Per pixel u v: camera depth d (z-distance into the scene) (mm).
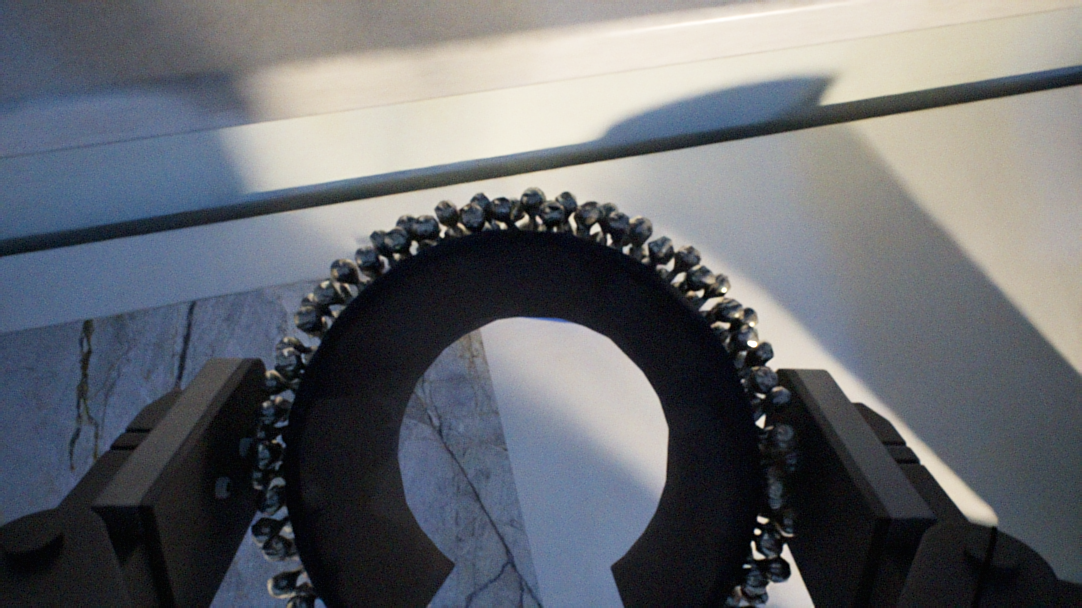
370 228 381
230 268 367
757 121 443
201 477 94
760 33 324
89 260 363
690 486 127
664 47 318
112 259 364
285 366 106
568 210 110
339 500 118
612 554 327
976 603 70
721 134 447
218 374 107
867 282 391
